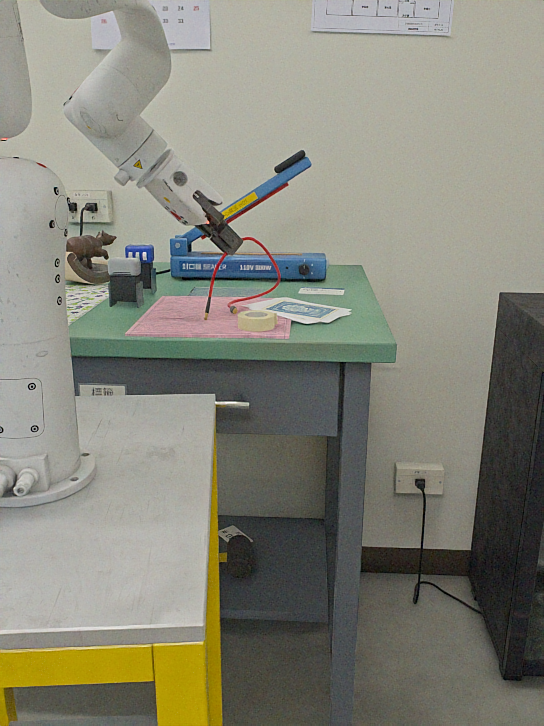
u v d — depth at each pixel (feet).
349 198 5.035
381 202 5.031
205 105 4.890
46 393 2.042
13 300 1.913
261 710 4.535
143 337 3.163
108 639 1.555
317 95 4.826
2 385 1.985
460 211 5.019
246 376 3.316
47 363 2.022
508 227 5.035
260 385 3.326
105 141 2.969
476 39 4.657
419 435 5.593
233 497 5.871
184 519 1.994
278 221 5.117
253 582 4.866
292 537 5.428
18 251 1.864
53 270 1.976
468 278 5.169
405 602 5.617
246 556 4.880
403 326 5.314
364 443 3.391
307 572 4.983
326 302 3.892
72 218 5.074
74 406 2.185
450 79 4.745
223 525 5.596
